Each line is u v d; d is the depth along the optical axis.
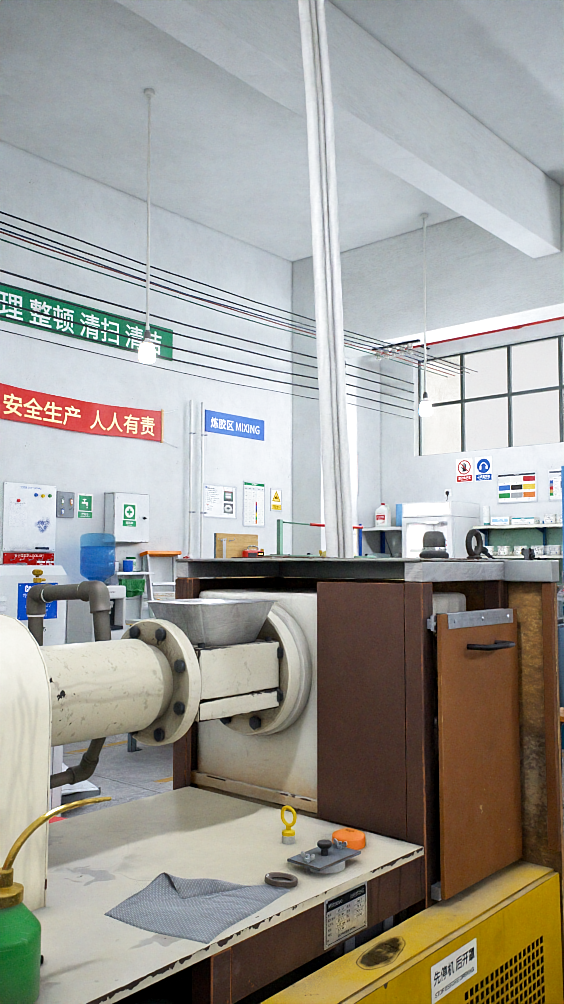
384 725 1.445
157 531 7.309
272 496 8.429
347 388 8.812
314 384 8.538
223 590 1.759
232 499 8.005
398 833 1.416
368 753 1.463
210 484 7.793
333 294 2.285
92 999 0.901
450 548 8.509
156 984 1.290
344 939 1.216
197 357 7.755
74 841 1.400
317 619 1.552
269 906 1.137
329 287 2.299
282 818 1.402
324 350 2.259
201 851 1.350
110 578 6.899
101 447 6.908
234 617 1.473
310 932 1.162
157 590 7.280
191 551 7.593
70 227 6.784
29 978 0.884
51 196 6.666
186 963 0.995
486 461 8.981
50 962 0.983
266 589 1.815
